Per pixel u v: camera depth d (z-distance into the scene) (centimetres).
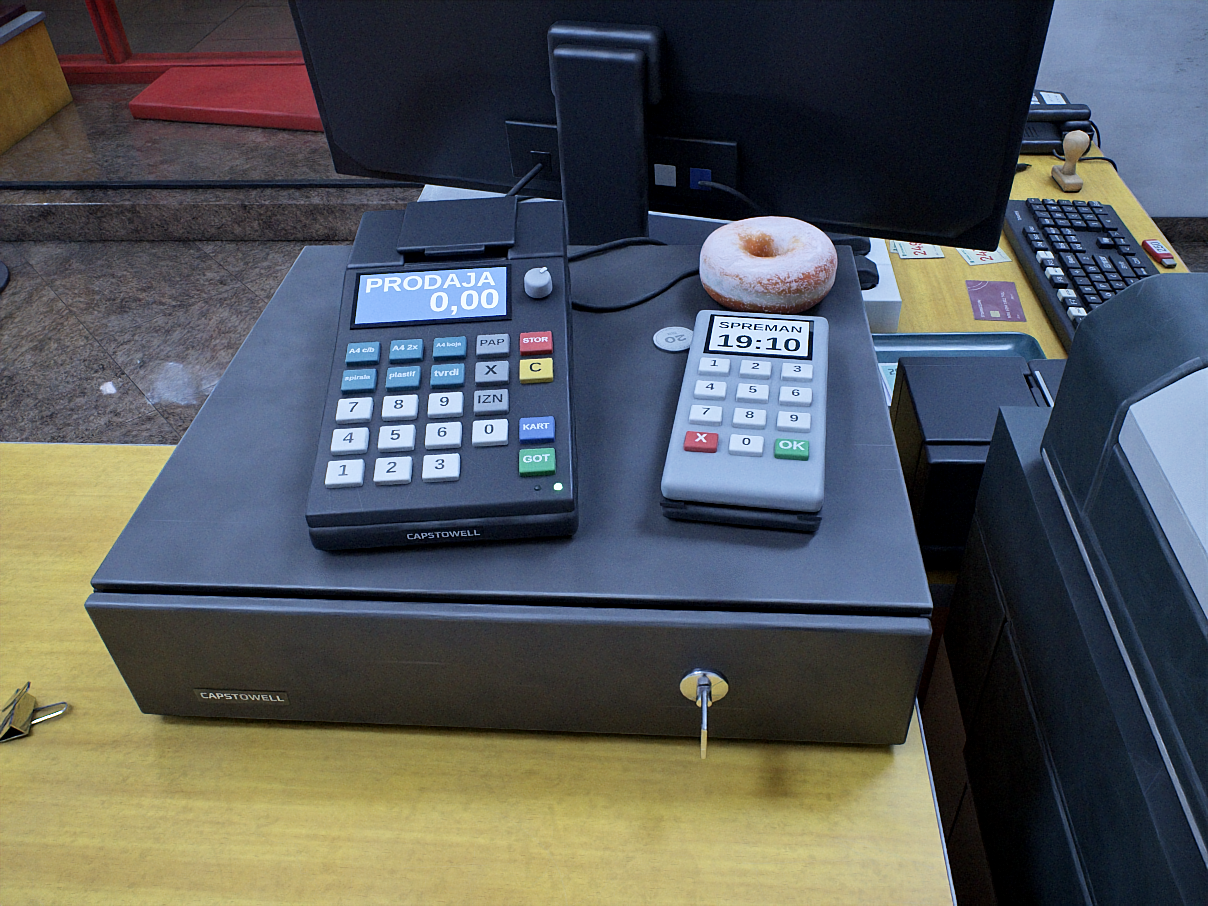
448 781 52.0
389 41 83.4
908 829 48.9
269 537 52.1
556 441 51.7
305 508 53.7
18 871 49.1
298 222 290.9
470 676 50.4
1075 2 238.3
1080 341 55.2
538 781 51.8
